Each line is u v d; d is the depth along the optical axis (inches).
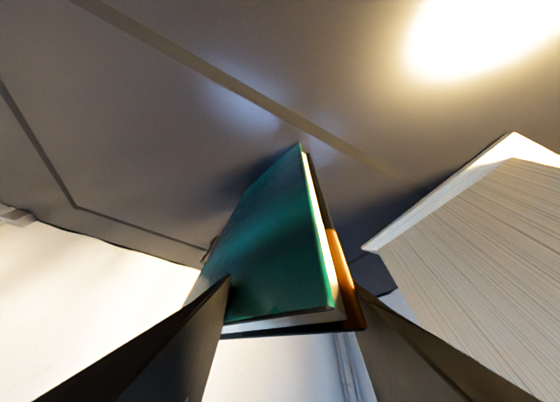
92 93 8.62
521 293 6.30
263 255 3.28
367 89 7.23
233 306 2.94
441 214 9.90
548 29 5.61
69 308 14.69
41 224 18.14
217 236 16.20
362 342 2.43
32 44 7.50
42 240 17.37
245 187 11.68
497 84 6.66
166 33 6.75
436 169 9.27
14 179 13.89
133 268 18.91
